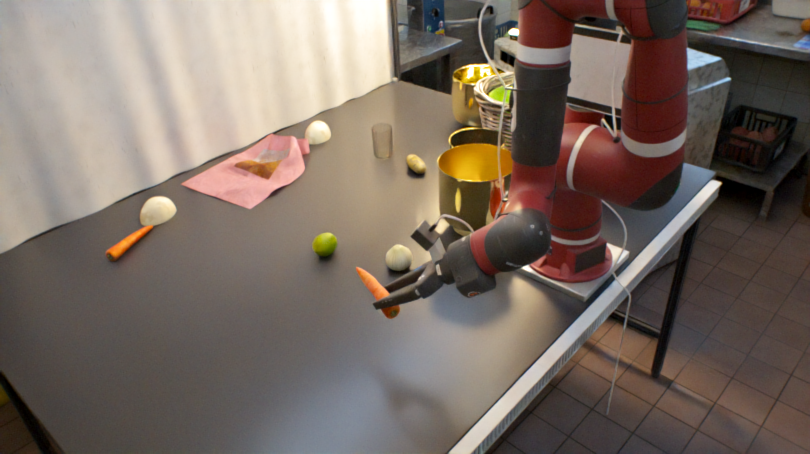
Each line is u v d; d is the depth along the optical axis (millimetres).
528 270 1474
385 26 2447
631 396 2254
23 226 1696
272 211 1778
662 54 916
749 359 2376
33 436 1875
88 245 1676
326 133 2139
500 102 1792
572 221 1383
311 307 1426
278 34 2088
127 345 1348
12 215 1662
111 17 1670
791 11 3016
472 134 1826
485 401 1179
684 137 1061
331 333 1352
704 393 2251
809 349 2405
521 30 1007
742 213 3198
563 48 1000
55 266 1602
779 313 2577
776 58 3335
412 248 1599
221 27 1925
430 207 1759
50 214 1740
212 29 1902
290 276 1525
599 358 2414
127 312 1439
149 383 1254
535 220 1033
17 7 1502
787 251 2919
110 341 1361
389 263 1506
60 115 1657
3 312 1459
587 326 1339
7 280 1562
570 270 1434
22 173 1647
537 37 988
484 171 1688
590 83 1235
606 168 1165
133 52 1751
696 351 2424
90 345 1354
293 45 2150
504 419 1161
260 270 1550
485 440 1125
